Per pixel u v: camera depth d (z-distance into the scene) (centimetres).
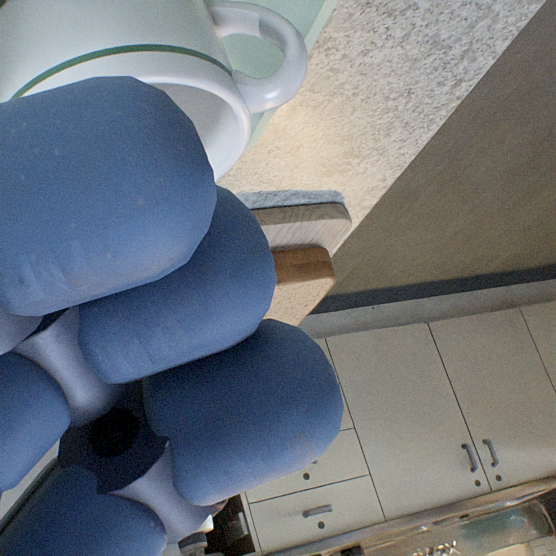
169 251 6.0
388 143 47.1
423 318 371.3
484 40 40.7
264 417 7.5
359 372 342.3
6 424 6.7
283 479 311.1
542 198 311.2
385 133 46.0
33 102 5.9
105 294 6.3
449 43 40.1
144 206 5.7
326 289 54.3
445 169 266.0
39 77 25.4
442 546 381.8
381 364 347.6
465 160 264.4
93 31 25.5
